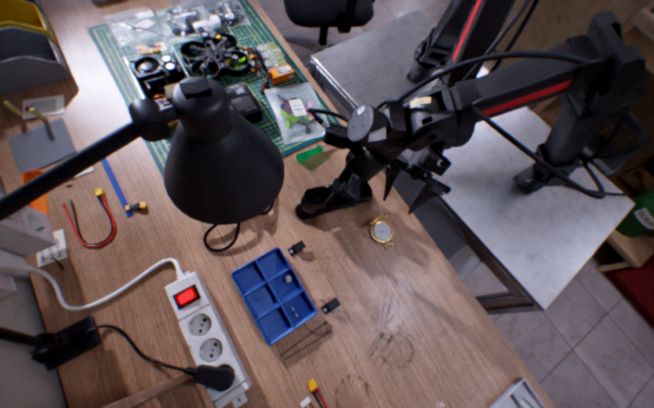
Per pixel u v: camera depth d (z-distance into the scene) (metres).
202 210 0.290
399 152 0.509
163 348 0.529
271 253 0.617
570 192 0.760
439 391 0.565
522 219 0.707
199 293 0.531
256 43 0.850
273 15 1.992
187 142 0.248
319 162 0.727
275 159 0.318
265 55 0.801
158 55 0.783
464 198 0.707
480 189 0.724
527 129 0.827
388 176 0.630
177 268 0.565
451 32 0.650
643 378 1.378
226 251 0.611
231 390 0.483
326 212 0.666
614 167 1.434
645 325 1.485
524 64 0.400
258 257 0.594
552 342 1.384
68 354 0.498
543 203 0.734
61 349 0.477
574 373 1.343
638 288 1.428
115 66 0.749
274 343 0.538
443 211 0.725
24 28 0.693
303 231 0.651
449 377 0.577
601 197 0.436
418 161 0.613
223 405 0.474
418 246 0.676
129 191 0.632
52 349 0.463
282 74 0.784
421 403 0.552
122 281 0.562
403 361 0.576
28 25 0.694
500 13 0.483
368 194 0.650
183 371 0.474
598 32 0.368
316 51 1.738
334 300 0.589
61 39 0.762
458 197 0.705
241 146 0.263
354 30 2.047
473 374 0.585
